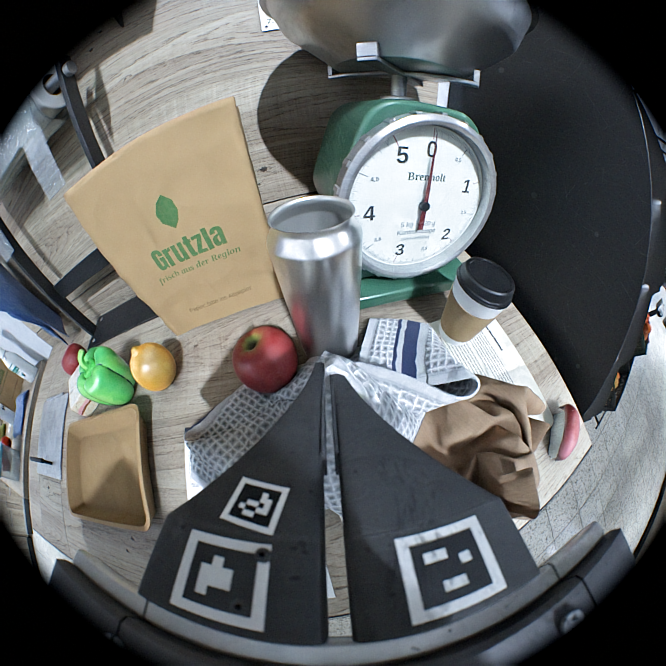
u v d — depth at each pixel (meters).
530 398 0.148
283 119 0.223
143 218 0.146
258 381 0.184
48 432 0.154
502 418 0.142
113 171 0.093
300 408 0.071
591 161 0.077
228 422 0.204
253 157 0.261
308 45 0.081
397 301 0.292
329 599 0.096
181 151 0.118
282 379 0.197
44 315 0.199
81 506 0.098
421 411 0.162
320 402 0.075
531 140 0.144
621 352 0.469
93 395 0.153
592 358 0.161
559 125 0.088
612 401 0.527
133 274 0.180
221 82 0.141
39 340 0.266
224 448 0.153
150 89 0.098
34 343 0.255
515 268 0.286
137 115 0.119
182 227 0.176
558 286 0.208
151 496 0.143
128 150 0.087
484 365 0.227
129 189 0.116
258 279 0.274
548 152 0.131
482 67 0.066
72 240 0.190
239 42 0.094
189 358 0.260
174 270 0.211
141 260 0.178
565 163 0.116
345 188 0.153
